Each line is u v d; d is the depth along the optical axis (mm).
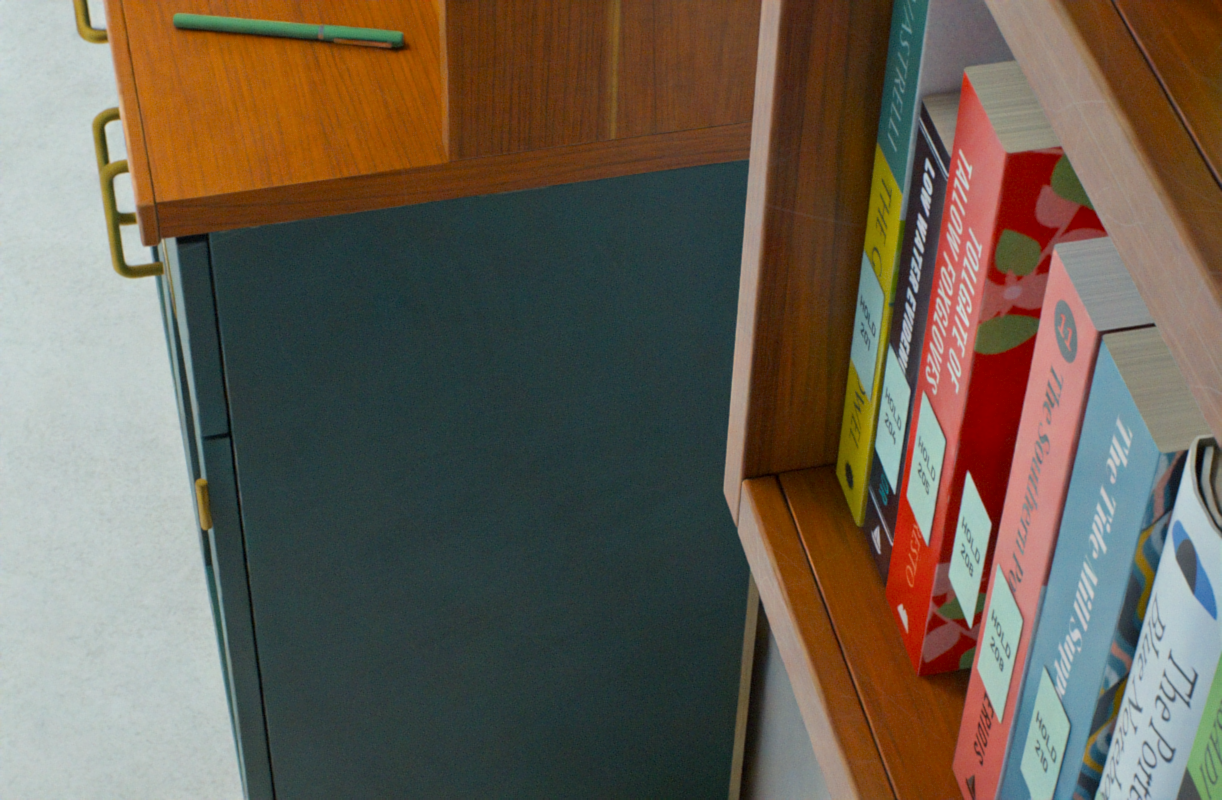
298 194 1595
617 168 1638
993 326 706
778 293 809
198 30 1685
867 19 738
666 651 2000
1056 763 694
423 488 1809
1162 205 486
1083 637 661
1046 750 701
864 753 793
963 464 744
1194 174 489
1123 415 611
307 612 1875
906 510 797
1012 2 547
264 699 1936
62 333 2738
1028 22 540
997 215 676
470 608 1912
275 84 1650
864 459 833
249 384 1701
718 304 1744
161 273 2106
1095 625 651
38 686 2428
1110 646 643
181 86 1647
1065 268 632
